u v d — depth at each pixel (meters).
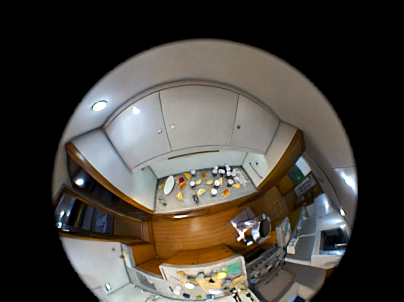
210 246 1.232
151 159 0.422
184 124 0.285
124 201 0.343
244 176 1.110
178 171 1.051
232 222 1.072
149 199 0.714
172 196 0.901
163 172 0.967
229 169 1.039
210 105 0.182
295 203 1.380
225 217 1.614
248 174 1.103
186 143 0.421
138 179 0.528
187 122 0.277
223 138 0.432
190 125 0.302
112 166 0.152
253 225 0.722
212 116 0.260
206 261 0.556
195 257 0.718
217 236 1.367
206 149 0.504
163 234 1.316
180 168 1.010
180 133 0.337
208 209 1.079
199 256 0.748
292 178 1.131
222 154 0.944
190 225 1.509
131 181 0.409
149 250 0.787
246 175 1.128
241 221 1.069
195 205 0.844
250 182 1.045
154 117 0.160
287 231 0.456
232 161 1.104
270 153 0.505
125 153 0.233
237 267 0.377
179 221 1.546
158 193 0.921
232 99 0.124
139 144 0.262
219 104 0.174
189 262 0.551
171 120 0.230
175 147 0.423
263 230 0.806
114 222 0.856
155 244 1.110
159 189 0.959
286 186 1.525
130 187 0.391
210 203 0.837
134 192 0.447
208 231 1.438
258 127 0.297
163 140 0.337
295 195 1.824
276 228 0.602
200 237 1.357
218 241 1.296
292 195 1.844
